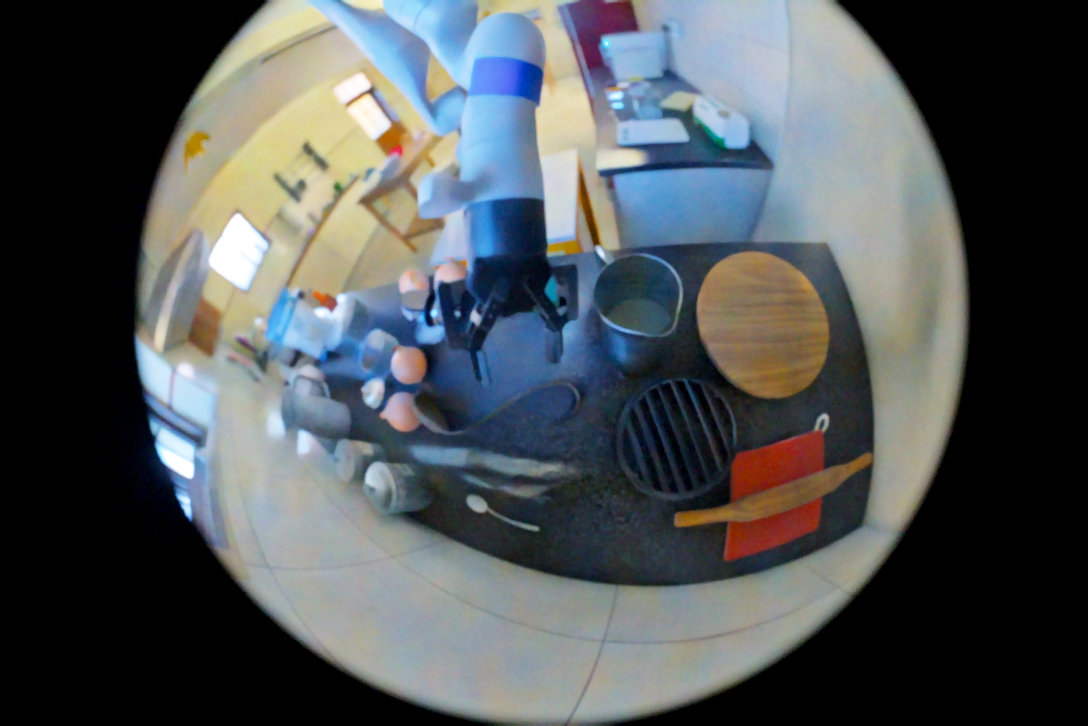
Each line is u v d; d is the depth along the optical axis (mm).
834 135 185
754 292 313
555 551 263
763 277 316
